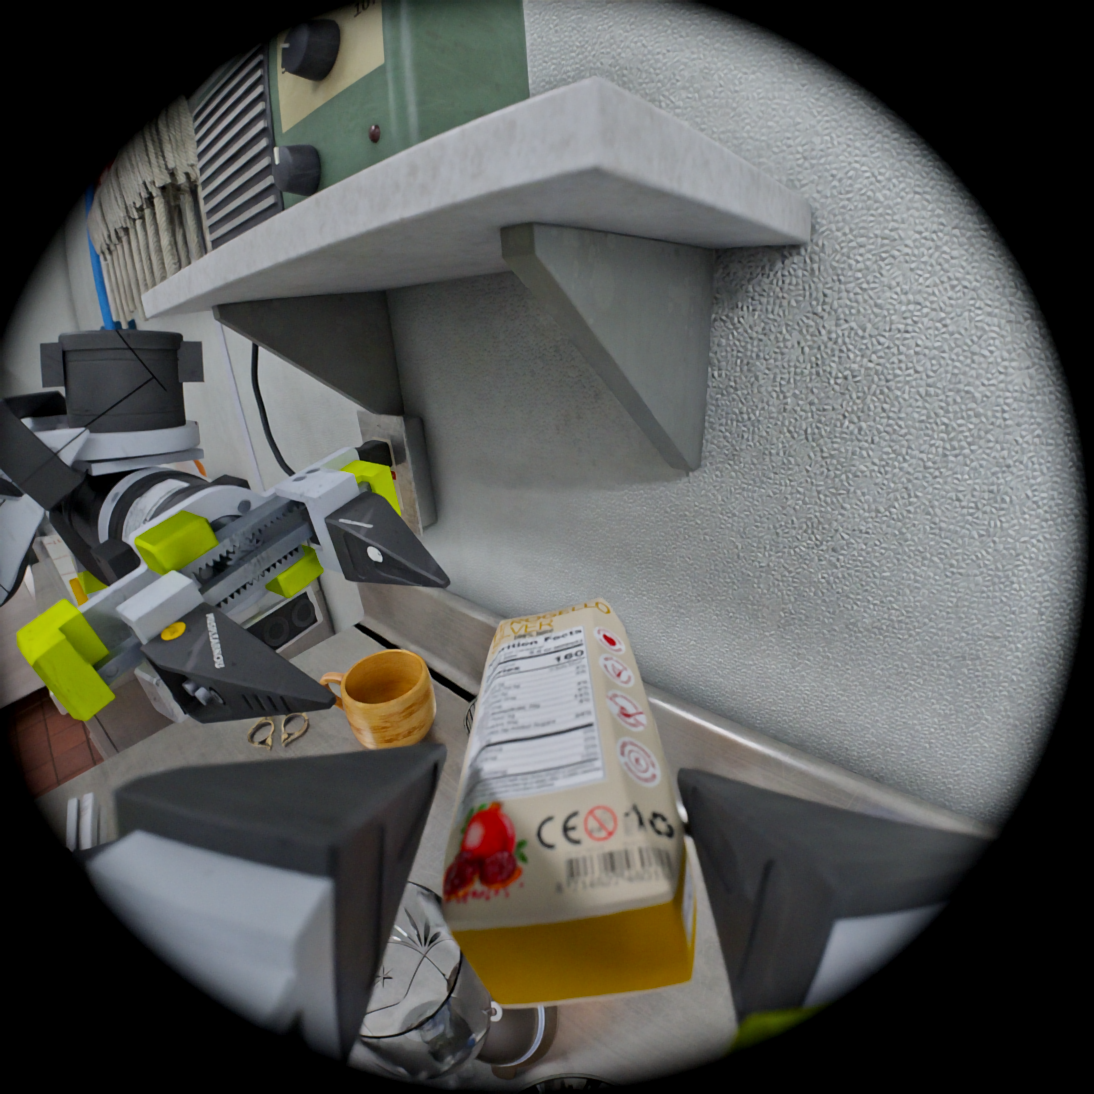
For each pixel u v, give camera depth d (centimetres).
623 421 34.2
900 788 29.7
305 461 71.6
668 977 7.6
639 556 37.6
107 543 19.1
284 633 24.7
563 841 7.9
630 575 38.9
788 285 24.4
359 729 45.1
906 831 5.5
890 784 30.2
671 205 13.6
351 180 14.6
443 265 27.4
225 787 5.1
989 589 22.8
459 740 48.7
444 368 44.3
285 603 24.9
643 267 21.0
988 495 21.6
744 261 25.3
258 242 19.8
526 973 7.7
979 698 24.7
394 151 19.4
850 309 22.9
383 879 5.9
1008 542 21.5
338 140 21.3
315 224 16.7
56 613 13.7
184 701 15.9
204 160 30.2
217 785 5.1
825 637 30.1
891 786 30.2
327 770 6.7
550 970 7.6
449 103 19.4
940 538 23.8
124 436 19.5
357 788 6.0
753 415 28.3
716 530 32.6
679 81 23.4
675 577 36.2
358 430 58.2
